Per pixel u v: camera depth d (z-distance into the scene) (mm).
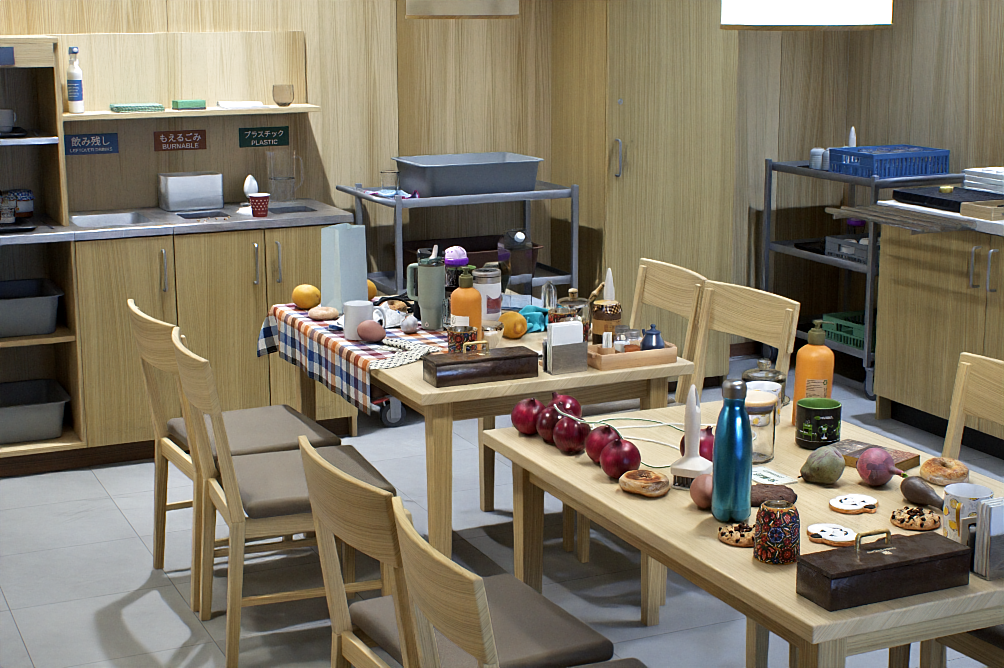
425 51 6423
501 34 6547
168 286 5607
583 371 3957
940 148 6770
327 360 4345
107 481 5489
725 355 6710
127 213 5892
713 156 6501
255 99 6149
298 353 4602
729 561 2633
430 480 3875
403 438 6003
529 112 6667
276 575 4595
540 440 3350
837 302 7519
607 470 3057
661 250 6482
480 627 2359
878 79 7102
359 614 3170
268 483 3995
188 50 6007
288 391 5868
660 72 6325
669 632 4174
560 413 3270
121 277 5531
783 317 4451
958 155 6671
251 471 4096
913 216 5686
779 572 2582
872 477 3003
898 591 2465
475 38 6503
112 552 4791
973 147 6584
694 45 6366
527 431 3367
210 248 5644
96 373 5558
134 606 4367
